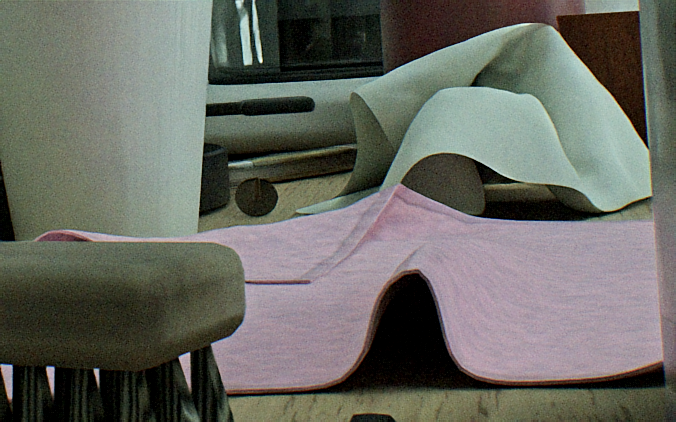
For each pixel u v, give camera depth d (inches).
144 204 21.06
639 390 12.07
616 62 27.14
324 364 13.40
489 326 14.11
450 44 30.54
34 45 20.90
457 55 24.25
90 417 10.38
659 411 11.40
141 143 20.98
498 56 24.72
